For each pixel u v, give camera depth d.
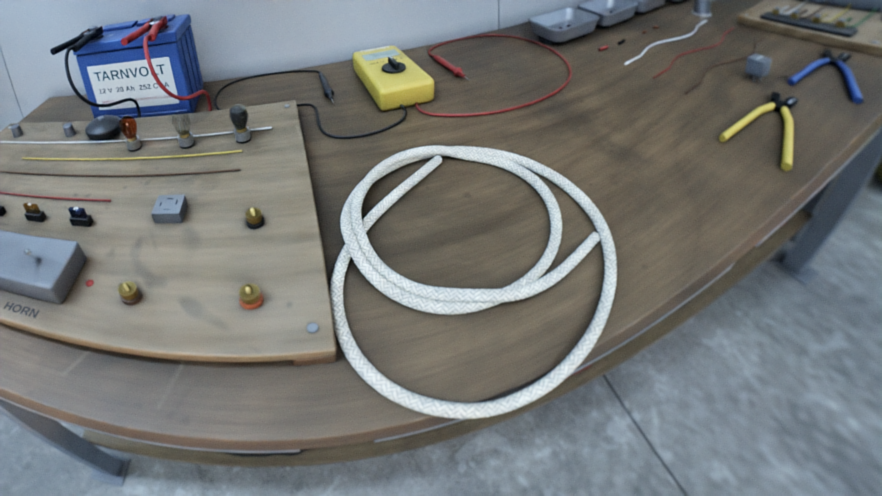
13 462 0.352
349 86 0.599
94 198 0.382
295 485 0.319
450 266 0.211
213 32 0.756
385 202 0.302
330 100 0.566
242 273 0.248
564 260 0.154
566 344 0.091
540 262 0.161
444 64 0.561
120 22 0.781
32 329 0.200
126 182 0.408
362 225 0.273
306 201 0.320
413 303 0.185
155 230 0.317
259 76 0.737
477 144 0.348
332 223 0.307
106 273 0.264
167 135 0.515
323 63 0.736
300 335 0.178
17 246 0.271
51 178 0.433
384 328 0.179
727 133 0.110
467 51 0.600
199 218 0.327
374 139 0.428
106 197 0.382
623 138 0.226
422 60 0.621
